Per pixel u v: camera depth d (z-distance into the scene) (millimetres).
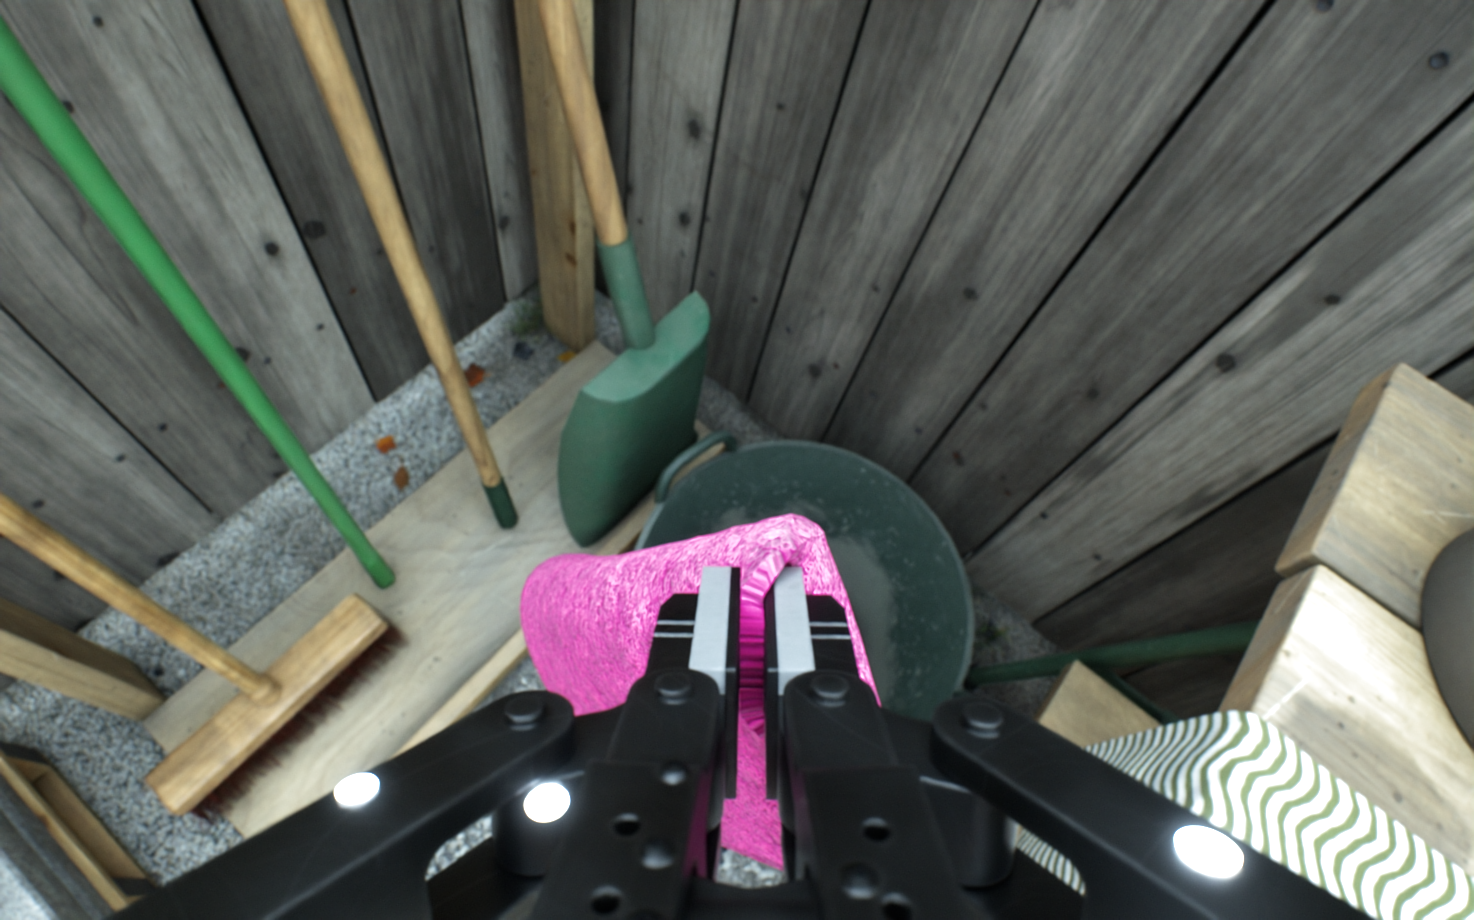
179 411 992
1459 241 585
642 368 984
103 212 581
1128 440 906
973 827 98
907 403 1114
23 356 792
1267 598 925
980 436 1062
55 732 1086
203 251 877
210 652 882
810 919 75
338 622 1072
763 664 140
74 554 688
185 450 1041
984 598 1349
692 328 1020
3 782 933
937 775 99
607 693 252
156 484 1038
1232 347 753
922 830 77
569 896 70
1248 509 860
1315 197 626
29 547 653
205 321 695
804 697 107
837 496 1156
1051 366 908
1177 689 1143
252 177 868
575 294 1310
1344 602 501
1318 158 608
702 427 1403
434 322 875
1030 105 725
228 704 1013
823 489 1153
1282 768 445
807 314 1125
